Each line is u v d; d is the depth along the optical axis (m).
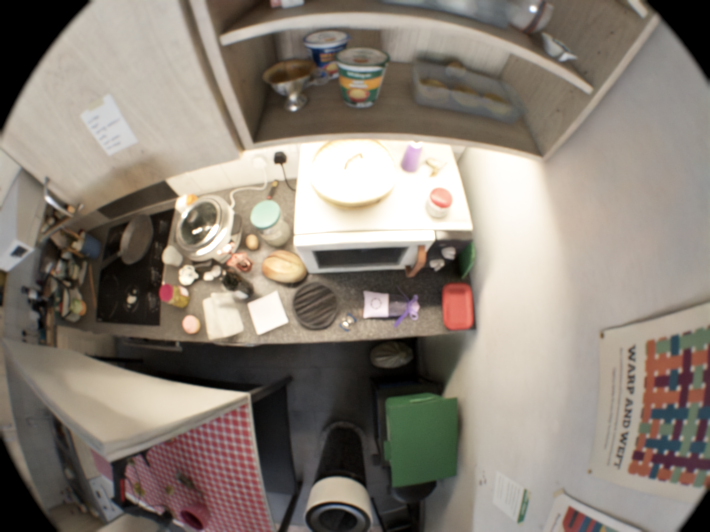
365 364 1.690
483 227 0.781
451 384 1.099
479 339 0.844
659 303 0.183
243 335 0.810
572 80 0.207
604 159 0.261
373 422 1.566
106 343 1.337
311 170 0.561
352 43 0.402
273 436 1.328
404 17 0.177
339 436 1.375
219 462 0.752
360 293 0.867
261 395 1.006
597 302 0.335
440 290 0.886
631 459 0.157
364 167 0.558
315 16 0.169
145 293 0.803
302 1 0.175
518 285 0.611
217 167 0.794
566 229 0.411
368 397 1.641
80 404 0.216
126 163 0.278
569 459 0.326
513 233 0.616
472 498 0.729
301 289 0.848
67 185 0.214
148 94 0.174
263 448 1.301
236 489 0.726
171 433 0.357
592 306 0.348
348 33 0.370
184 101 0.220
